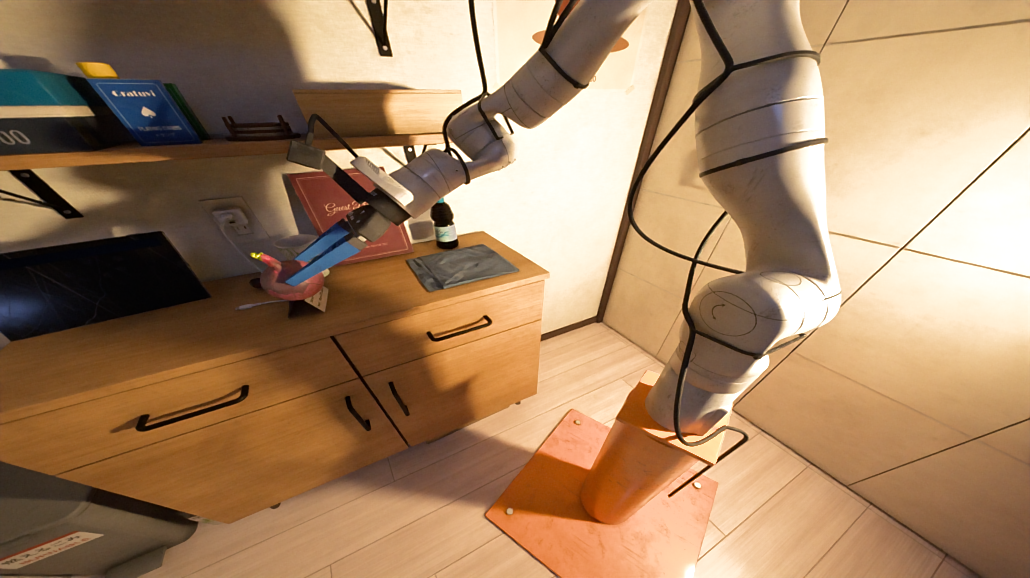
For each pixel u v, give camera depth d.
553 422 1.147
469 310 0.677
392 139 0.537
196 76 0.512
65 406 0.427
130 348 0.504
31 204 0.520
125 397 0.460
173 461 0.575
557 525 0.857
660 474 0.531
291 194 0.677
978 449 0.671
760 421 1.093
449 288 0.656
